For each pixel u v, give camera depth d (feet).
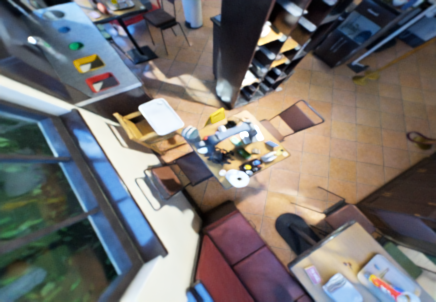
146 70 6.739
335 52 6.661
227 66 4.037
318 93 6.799
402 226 3.149
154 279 1.690
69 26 3.422
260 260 3.461
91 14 4.423
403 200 4.395
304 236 4.112
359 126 6.352
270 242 4.814
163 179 2.913
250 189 5.309
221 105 6.349
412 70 7.545
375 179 5.648
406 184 4.956
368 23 5.865
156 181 3.650
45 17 3.547
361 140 6.144
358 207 5.199
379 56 7.748
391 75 7.369
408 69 7.553
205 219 4.339
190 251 2.742
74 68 3.061
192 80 6.687
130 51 6.941
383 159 5.930
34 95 2.121
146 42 7.271
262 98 6.564
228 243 3.529
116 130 3.751
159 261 1.939
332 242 2.849
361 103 6.740
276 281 3.354
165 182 2.891
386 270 2.722
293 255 4.730
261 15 2.237
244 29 2.687
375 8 4.912
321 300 2.558
